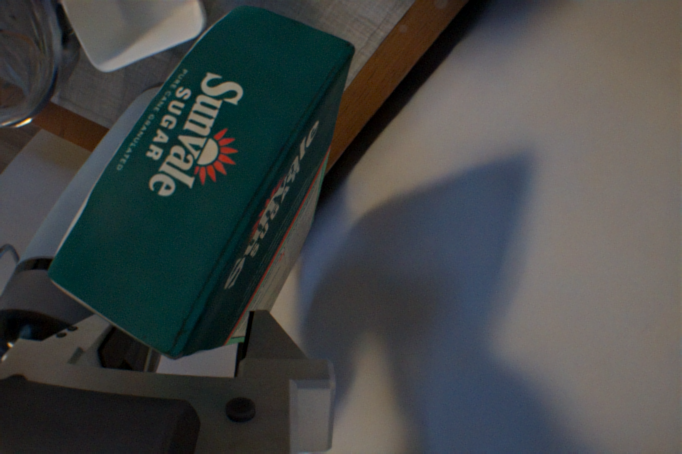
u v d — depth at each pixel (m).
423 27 0.285
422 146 0.291
